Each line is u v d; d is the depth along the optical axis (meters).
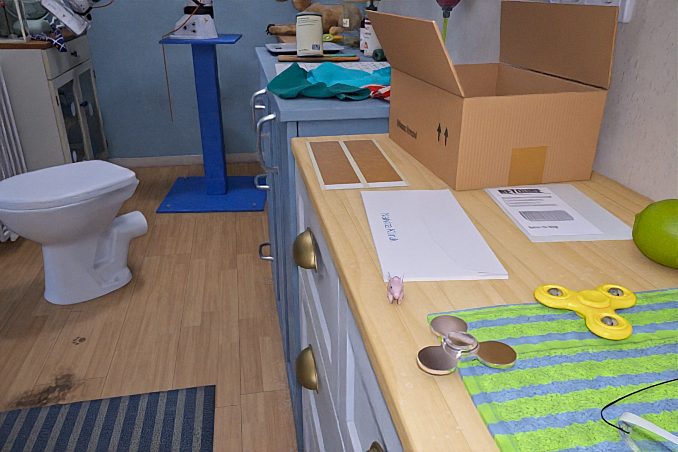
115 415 1.479
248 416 1.478
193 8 2.588
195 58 2.682
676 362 0.380
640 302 0.449
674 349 0.393
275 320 1.892
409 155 0.839
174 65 3.250
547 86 0.801
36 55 2.402
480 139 0.674
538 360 0.379
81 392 1.568
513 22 0.865
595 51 0.697
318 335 0.784
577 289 0.476
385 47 0.851
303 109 0.955
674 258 0.487
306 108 0.957
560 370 0.369
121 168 2.043
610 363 0.377
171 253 2.356
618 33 0.714
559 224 0.597
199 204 2.837
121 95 3.263
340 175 0.747
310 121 0.975
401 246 0.543
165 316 1.916
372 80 1.112
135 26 3.134
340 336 0.585
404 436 0.334
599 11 0.678
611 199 0.670
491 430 0.322
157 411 1.491
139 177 3.260
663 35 0.642
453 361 0.364
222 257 2.322
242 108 3.416
